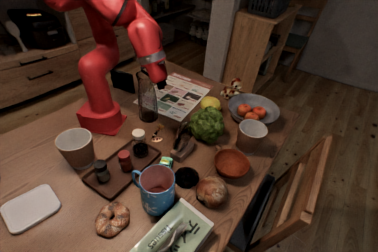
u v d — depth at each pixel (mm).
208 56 2169
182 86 1154
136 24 564
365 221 1454
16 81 1844
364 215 1483
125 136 855
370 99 2541
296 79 2783
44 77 1995
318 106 2376
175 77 1215
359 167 1784
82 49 2162
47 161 744
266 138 909
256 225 984
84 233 586
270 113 980
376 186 1662
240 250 883
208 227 570
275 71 2904
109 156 755
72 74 2192
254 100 1028
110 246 568
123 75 1022
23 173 705
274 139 908
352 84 2743
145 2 2337
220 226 626
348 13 2448
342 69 2721
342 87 2708
